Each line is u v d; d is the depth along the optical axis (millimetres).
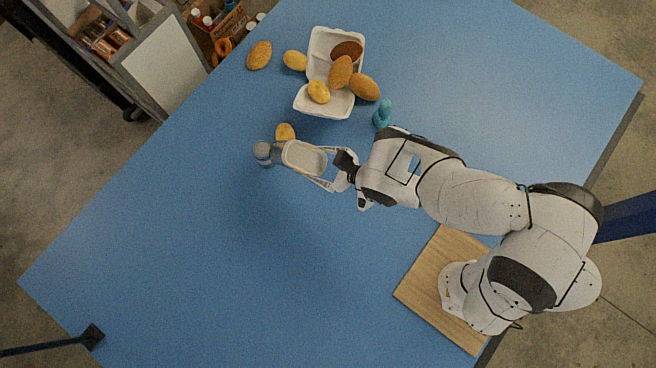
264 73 1450
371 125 1393
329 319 1216
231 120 1399
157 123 2310
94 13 1636
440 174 695
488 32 1499
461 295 1078
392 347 1194
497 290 599
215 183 1335
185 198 1321
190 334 1204
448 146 1371
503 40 1489
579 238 572
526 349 1971
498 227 603
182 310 1223
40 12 1524
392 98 1422
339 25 1507
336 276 1251
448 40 1489
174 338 1200
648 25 2499
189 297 1234
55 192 2196
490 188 603
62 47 1694
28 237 2126
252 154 1364
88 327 1197
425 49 1478
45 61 2428
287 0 1539
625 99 1422
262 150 1239
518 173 1344
